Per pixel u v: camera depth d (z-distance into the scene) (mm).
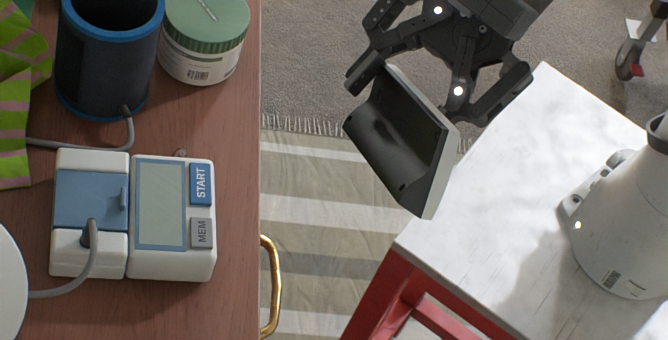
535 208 1379
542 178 1409
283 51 2530
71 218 1105
